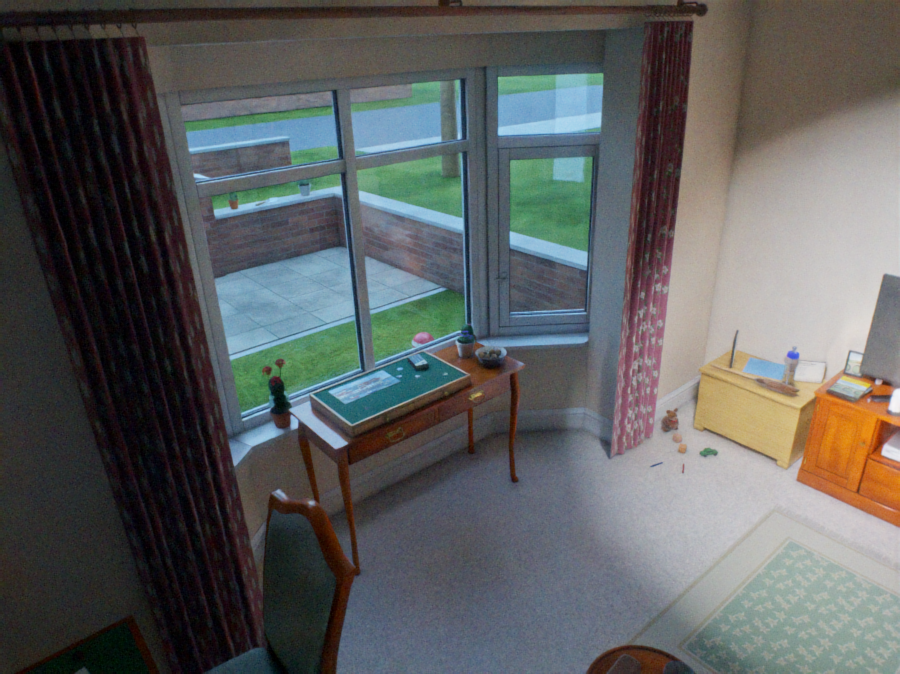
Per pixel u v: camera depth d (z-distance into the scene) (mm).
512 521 3278
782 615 2680
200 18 1638
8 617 1882
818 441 3315
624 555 3036
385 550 3124
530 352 3805
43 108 1476
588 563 2999
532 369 3852
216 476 2091
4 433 1730
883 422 3120
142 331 1792
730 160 3709
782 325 3781
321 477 3264
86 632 2055
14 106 1474
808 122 3349
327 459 3254
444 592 2874
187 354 1909
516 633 2661
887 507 3136
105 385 1740
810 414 3537
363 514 3366
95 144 1582
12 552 1835
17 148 1461
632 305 3341
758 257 3774
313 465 3208
